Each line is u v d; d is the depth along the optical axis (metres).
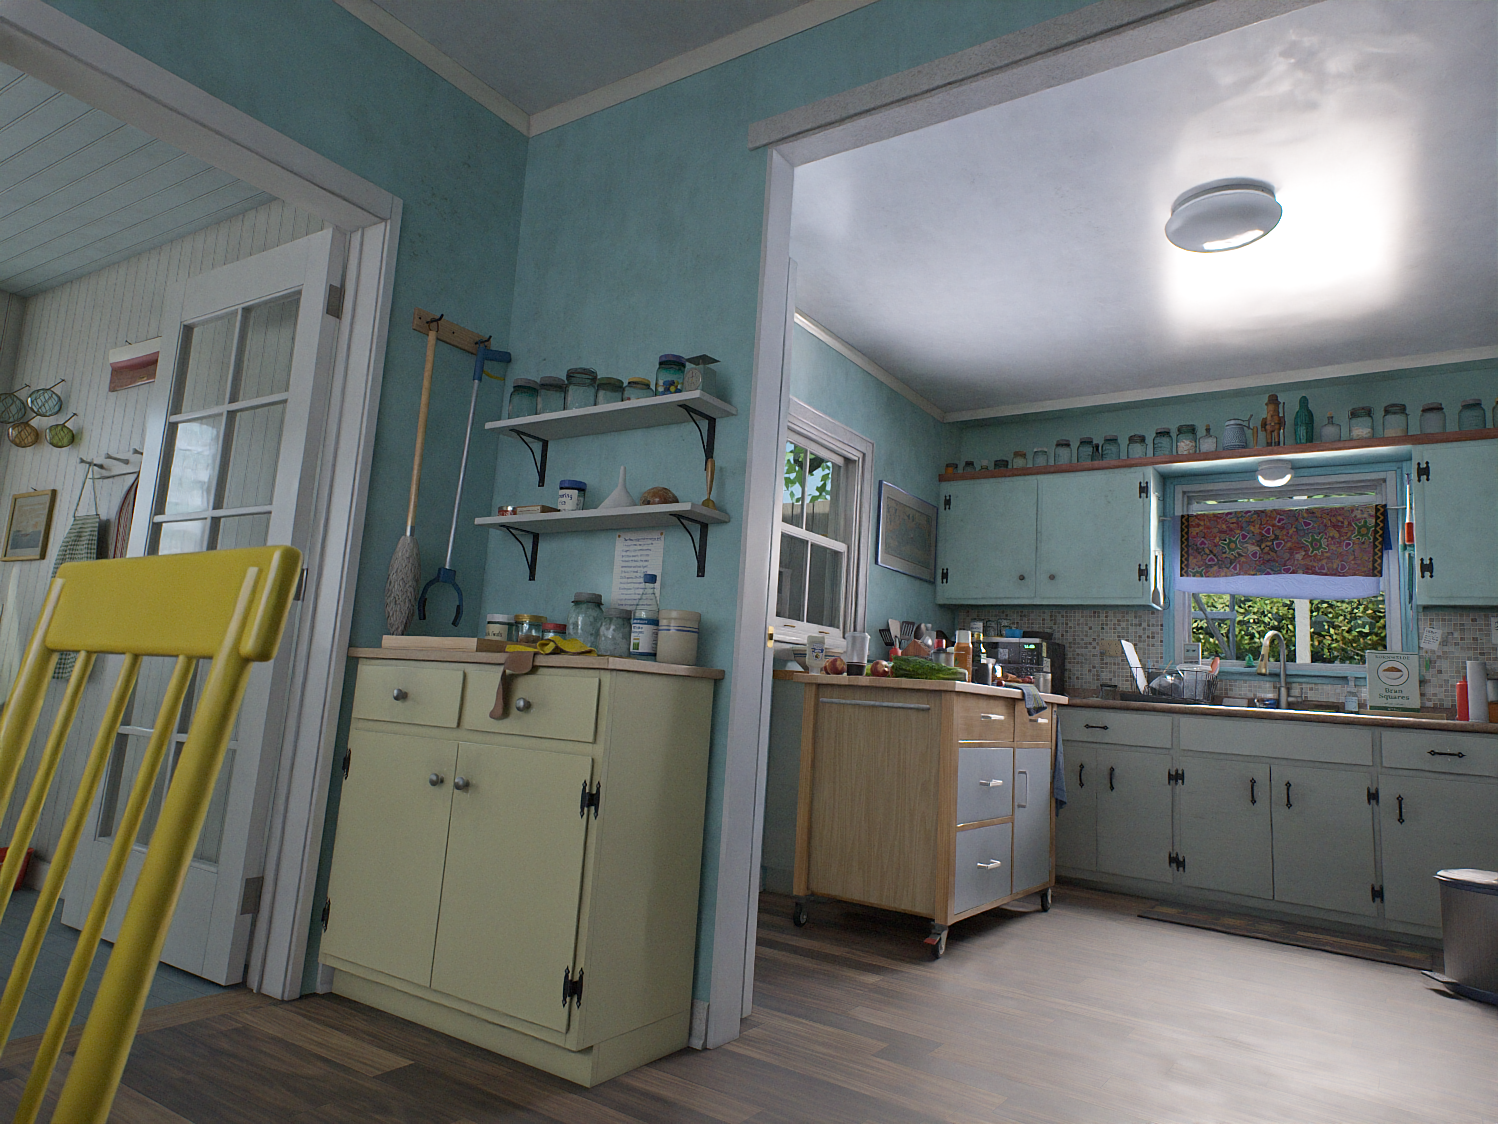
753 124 2.598
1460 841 3.985
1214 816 4.476
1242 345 4.584
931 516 5.694
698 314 2.623
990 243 3.746
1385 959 3.691
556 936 2.009
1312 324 4.311
